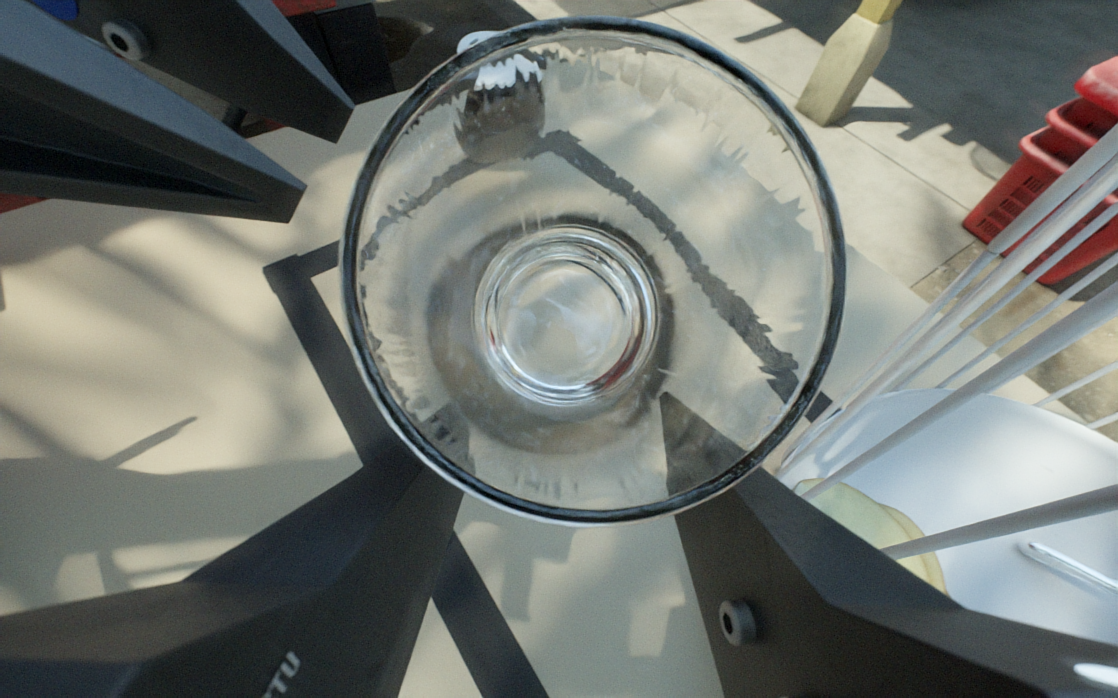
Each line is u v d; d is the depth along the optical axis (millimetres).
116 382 373
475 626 299
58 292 415
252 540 56
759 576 65
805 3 2480
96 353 386
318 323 413
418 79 1894
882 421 363
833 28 2345
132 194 70
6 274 422
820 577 55
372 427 366
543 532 332
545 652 294
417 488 71
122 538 315
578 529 334
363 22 740
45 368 376
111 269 432
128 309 410
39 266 429
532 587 313
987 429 360
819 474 354
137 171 70
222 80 86
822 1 2505
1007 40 2384
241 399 372
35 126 64
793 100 1971
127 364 382
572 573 319
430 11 2200
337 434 361
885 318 453
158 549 313
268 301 423
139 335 397
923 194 1688
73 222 459
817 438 236
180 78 87
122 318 405
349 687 57
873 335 442
